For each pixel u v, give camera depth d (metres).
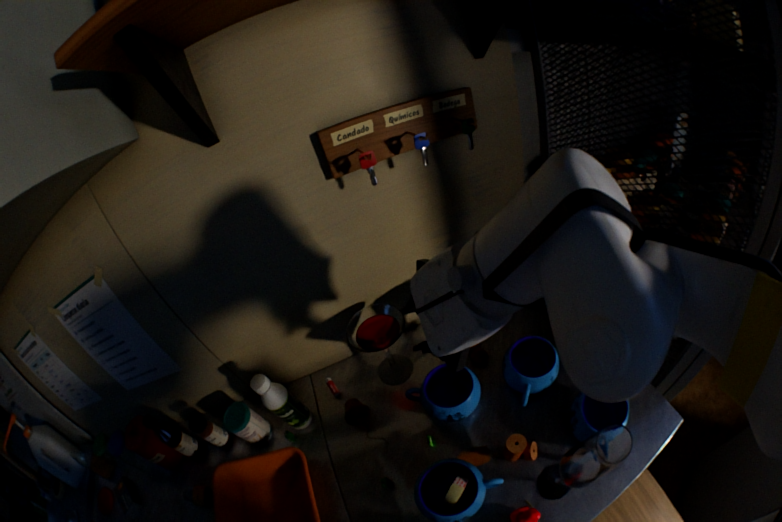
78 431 0.438
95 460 0.383
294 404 0.477
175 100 0.220
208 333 0.471
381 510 0.353
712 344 0.107
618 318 0.105
